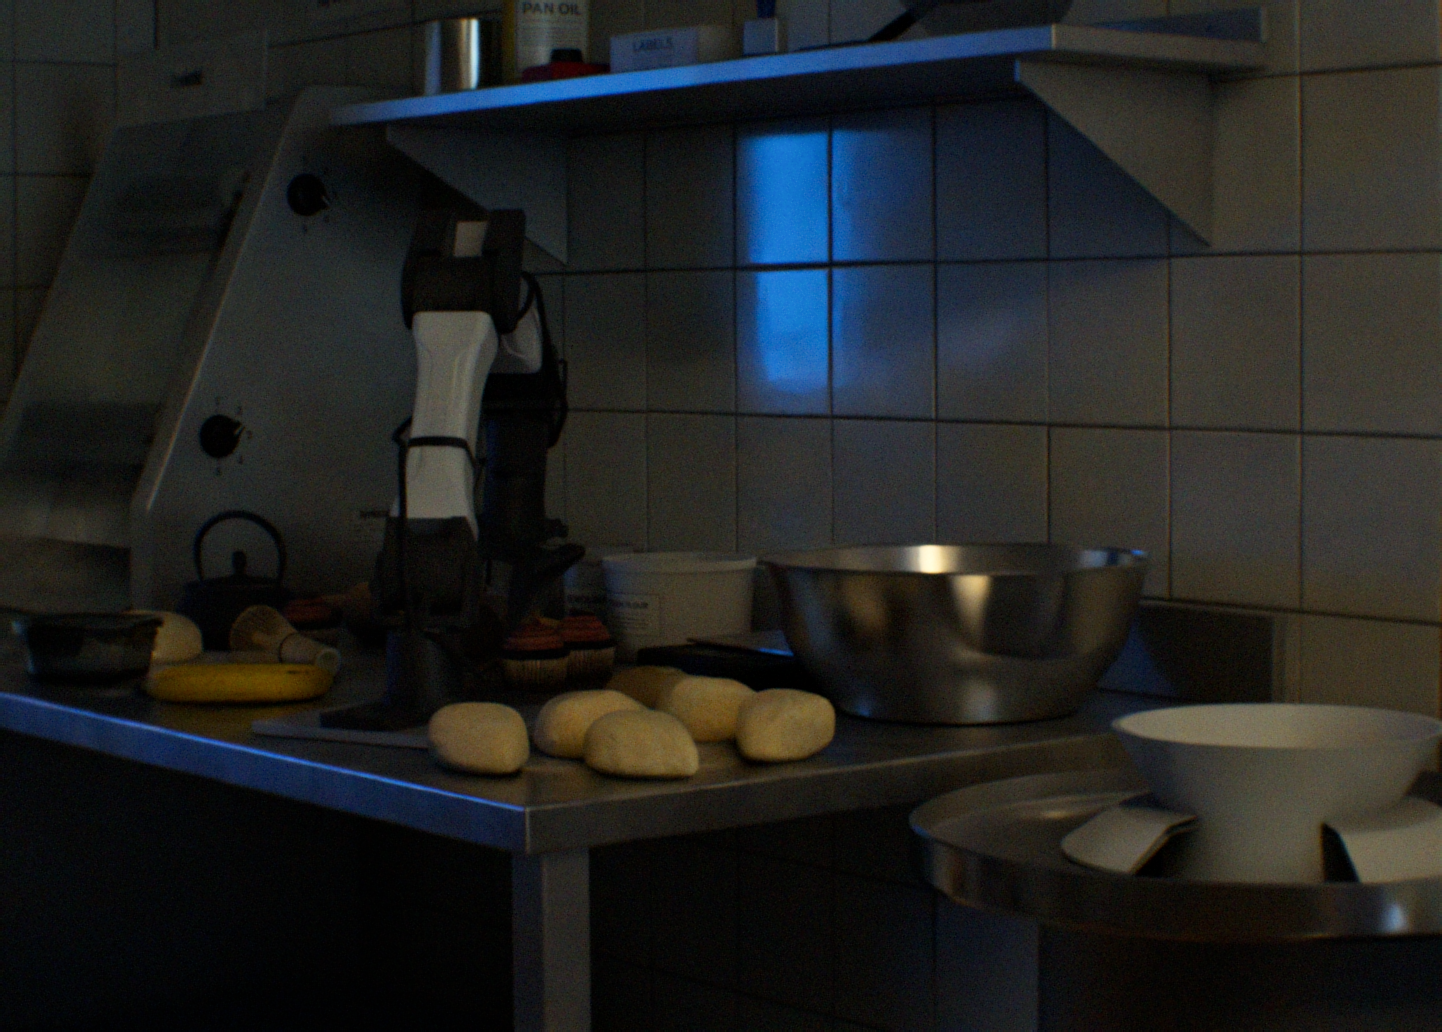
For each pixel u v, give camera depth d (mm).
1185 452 2589
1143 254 2618
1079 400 2687
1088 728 2396
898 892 2906
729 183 3064
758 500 3049
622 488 3228
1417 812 2010
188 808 3444
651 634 2874
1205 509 2574
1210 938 1817
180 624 2906
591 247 3254
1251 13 2489
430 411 2468
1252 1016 1899
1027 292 2733
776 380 3019
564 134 3276
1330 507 2464
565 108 2941
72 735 2558
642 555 2999
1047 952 2030
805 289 2977
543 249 3267
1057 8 2522
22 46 3891
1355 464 2441
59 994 3349
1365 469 2433
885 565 2656
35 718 2615
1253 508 2531
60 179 3936
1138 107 2488
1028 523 2745
